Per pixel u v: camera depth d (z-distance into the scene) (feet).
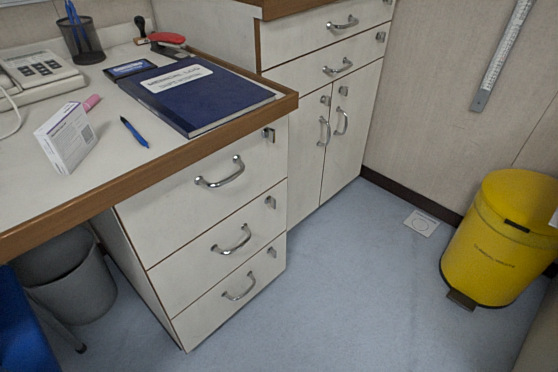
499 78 3.368
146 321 3.644
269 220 3.013
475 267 3.462
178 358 3.351
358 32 3.243
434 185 4.537
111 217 2.011
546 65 3.060
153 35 2.869
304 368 3.270
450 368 3.256
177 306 2.624
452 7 3.359
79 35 2.836
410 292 3.878
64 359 3.356
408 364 3.286
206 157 2.067
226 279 2.972
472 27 3.320
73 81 2.375
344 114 3.618
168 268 2.319
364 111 4.166
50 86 2.291
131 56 2.920
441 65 3.706
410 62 3.942
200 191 2.177
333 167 4.300
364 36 3.351
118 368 3.285
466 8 3.280
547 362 2.597
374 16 3.307
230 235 2.677
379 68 3.906
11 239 1.365
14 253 1.402
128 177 1.623
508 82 3.330
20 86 2.174
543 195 3.014
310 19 2.671
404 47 3.905
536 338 3.161
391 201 5.015
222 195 2.360
